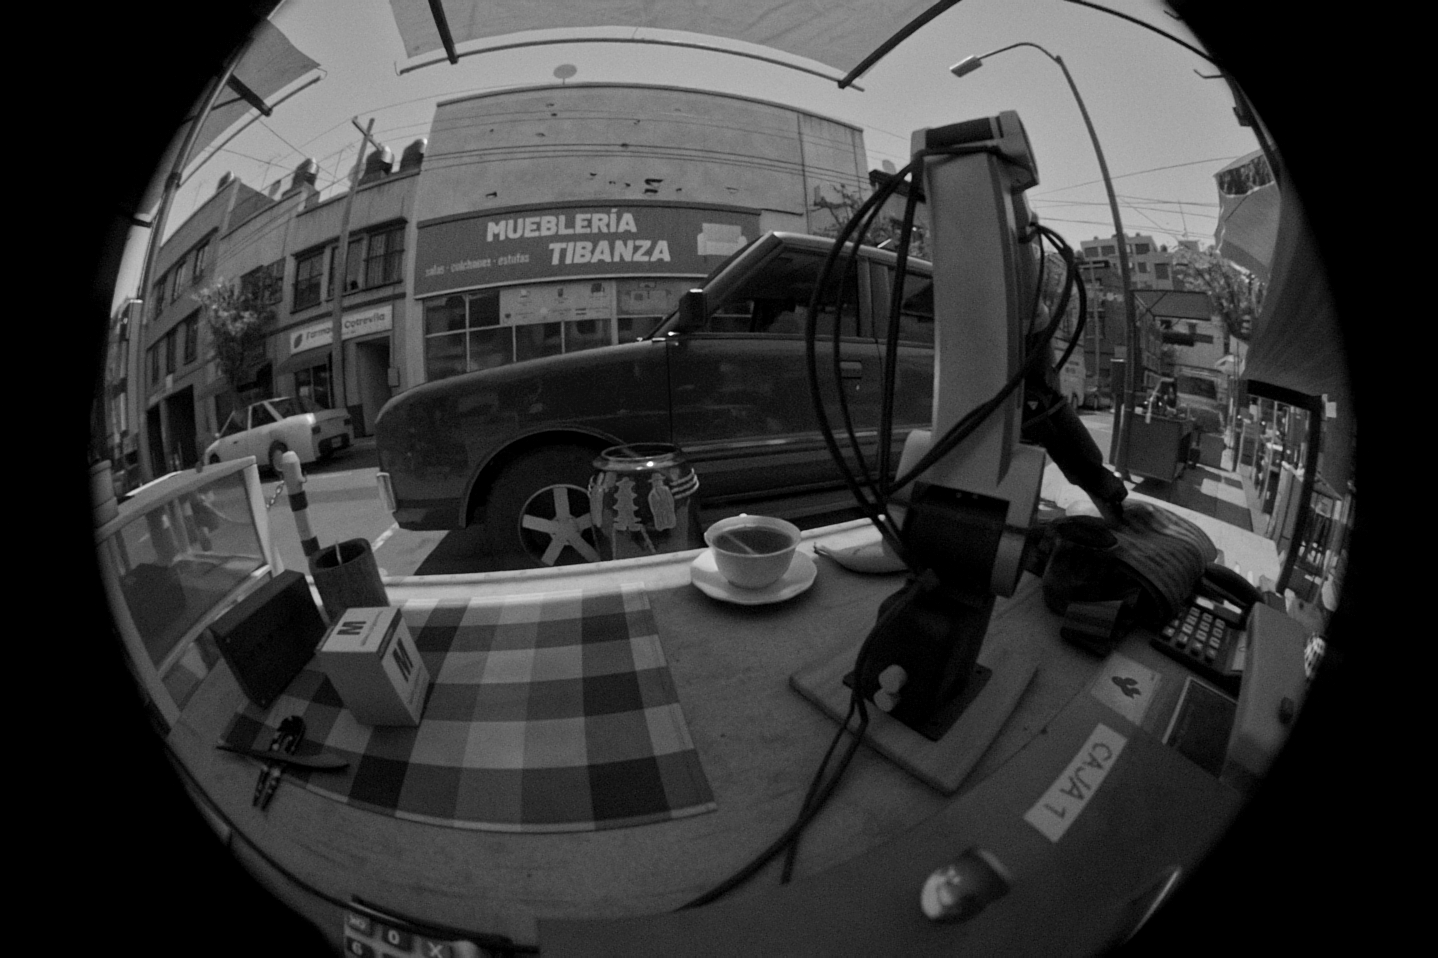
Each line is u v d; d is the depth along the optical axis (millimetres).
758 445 1691
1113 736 77
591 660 293
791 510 1719
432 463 1290
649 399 1521
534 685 255
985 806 79
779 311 2925
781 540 416
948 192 172
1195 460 2631
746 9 583
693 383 1565
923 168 176
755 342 1644
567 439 1632
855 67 795
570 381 1421
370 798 103
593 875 110
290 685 152
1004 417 176
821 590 401
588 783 173
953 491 213
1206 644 124
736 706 248
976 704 201
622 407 1494
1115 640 208
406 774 137
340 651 153
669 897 102
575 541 1579
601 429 1484
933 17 456
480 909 66
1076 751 82
